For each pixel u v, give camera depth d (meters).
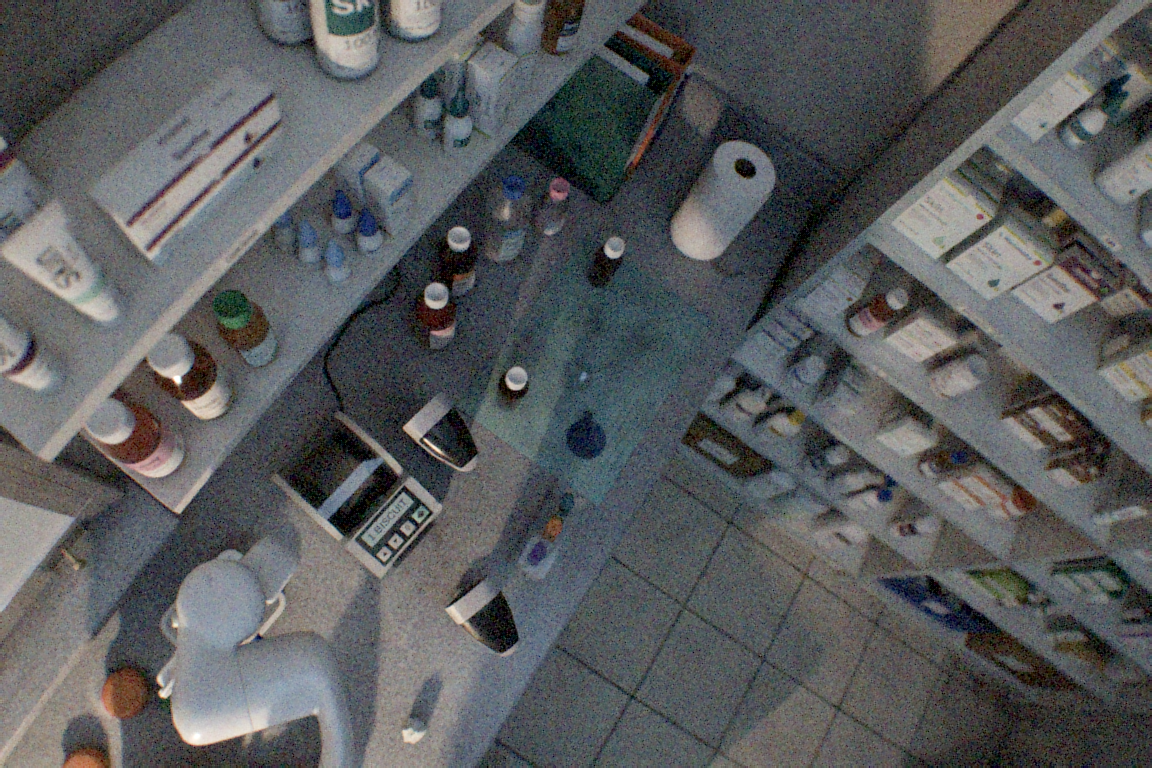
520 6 0.662
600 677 1.805
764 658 1.912
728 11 1.087
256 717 0.507
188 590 0.518
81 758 0.760
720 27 1.122
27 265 0.299
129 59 0.440
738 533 2.015
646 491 1.057
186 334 0.624
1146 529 1.059
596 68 0.950
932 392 1.146
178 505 0.576
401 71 0.480
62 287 0.326
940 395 1.136
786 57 1.096
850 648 1.970
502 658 0.935
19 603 0.715
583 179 1.177
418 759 0.870
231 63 0.455
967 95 0.820
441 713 0.896
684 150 1.288
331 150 0.449
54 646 0.734
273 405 0.981
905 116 1.052
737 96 1.222
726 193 1.027
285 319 0.649
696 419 1.763
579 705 1.770
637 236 1.202
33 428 0.353
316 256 0.650
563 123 1.088
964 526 1.373
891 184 0.927
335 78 0.465
